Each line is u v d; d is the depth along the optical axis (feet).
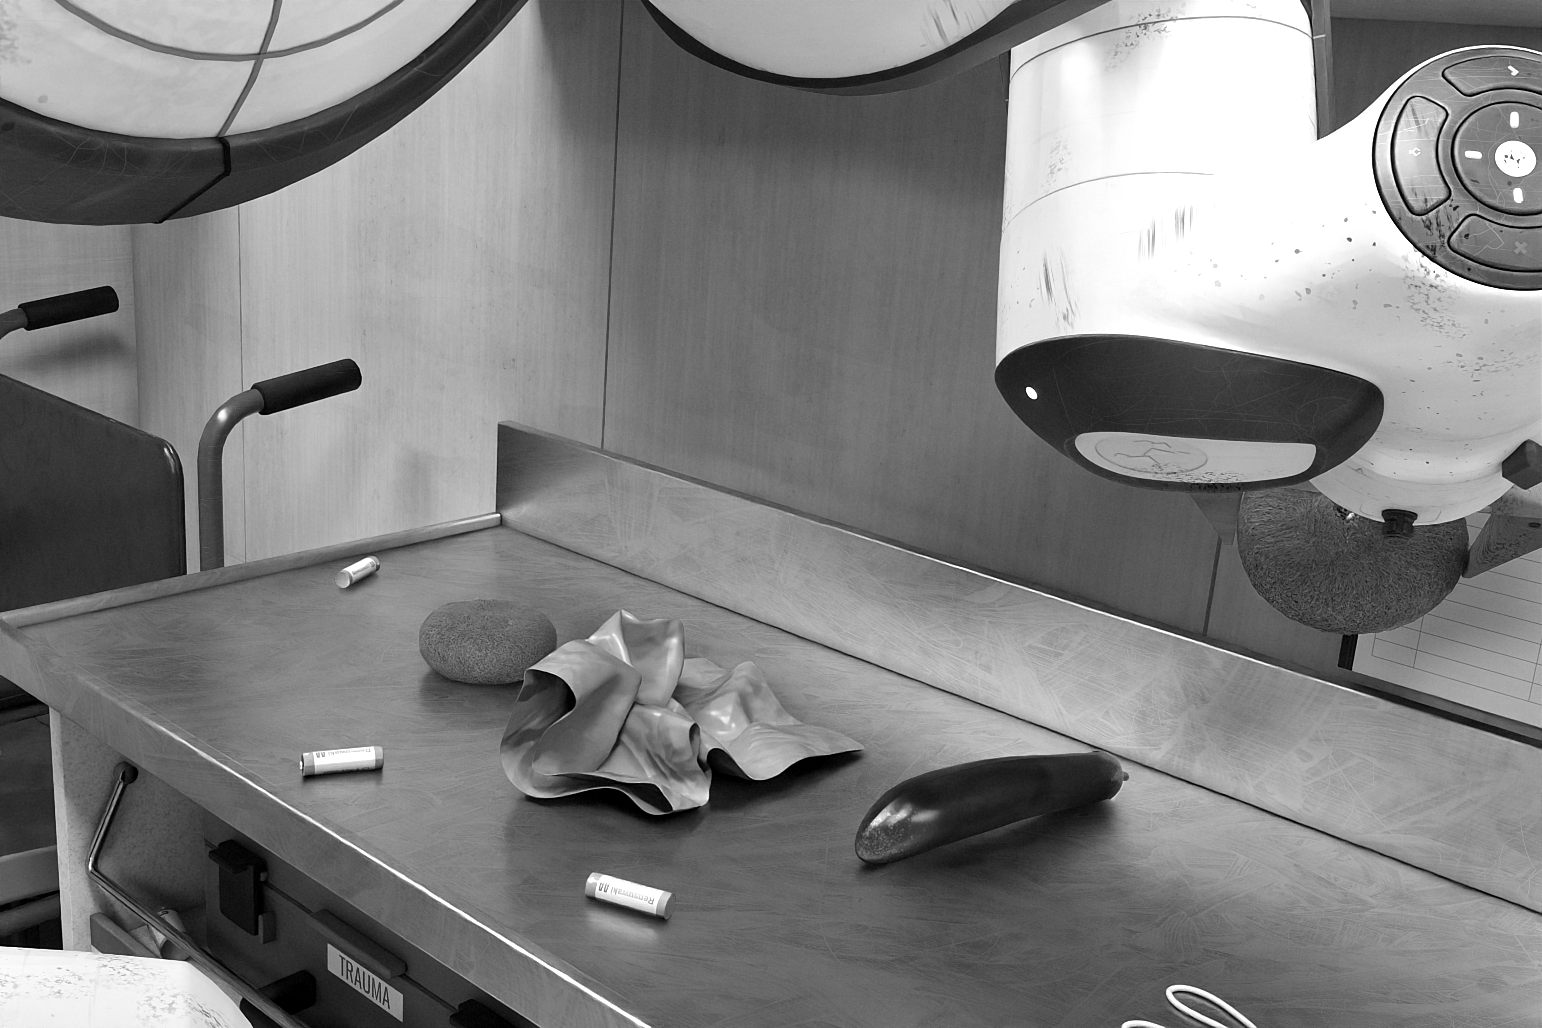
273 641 3.995
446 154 5.057
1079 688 3.755
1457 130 1.347
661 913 2.855
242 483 6.186
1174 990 2.772
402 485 5.506
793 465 4.325
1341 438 1.509
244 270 5.926
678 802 3.192
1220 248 1.438
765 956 2.786
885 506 4.143
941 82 3.817
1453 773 3.210
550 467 4.861
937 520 4.041
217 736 3.454
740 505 4.370
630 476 4.636
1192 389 1.477
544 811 3.239
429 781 3.327
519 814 3.218
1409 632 3.246
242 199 0.521
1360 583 2.307
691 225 4.422
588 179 4.657
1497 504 1.985
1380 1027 2.721
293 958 3.970
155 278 6.356
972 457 3.939
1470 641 3.168
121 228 6.382
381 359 5.464
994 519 3.928
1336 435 1.499
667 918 2.869
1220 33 1.544
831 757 3.591
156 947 4.301
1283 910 3.081
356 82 0.488
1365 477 1.730
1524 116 1.342
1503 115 1.343
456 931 2.786
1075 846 3.269
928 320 3.957
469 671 3.772
